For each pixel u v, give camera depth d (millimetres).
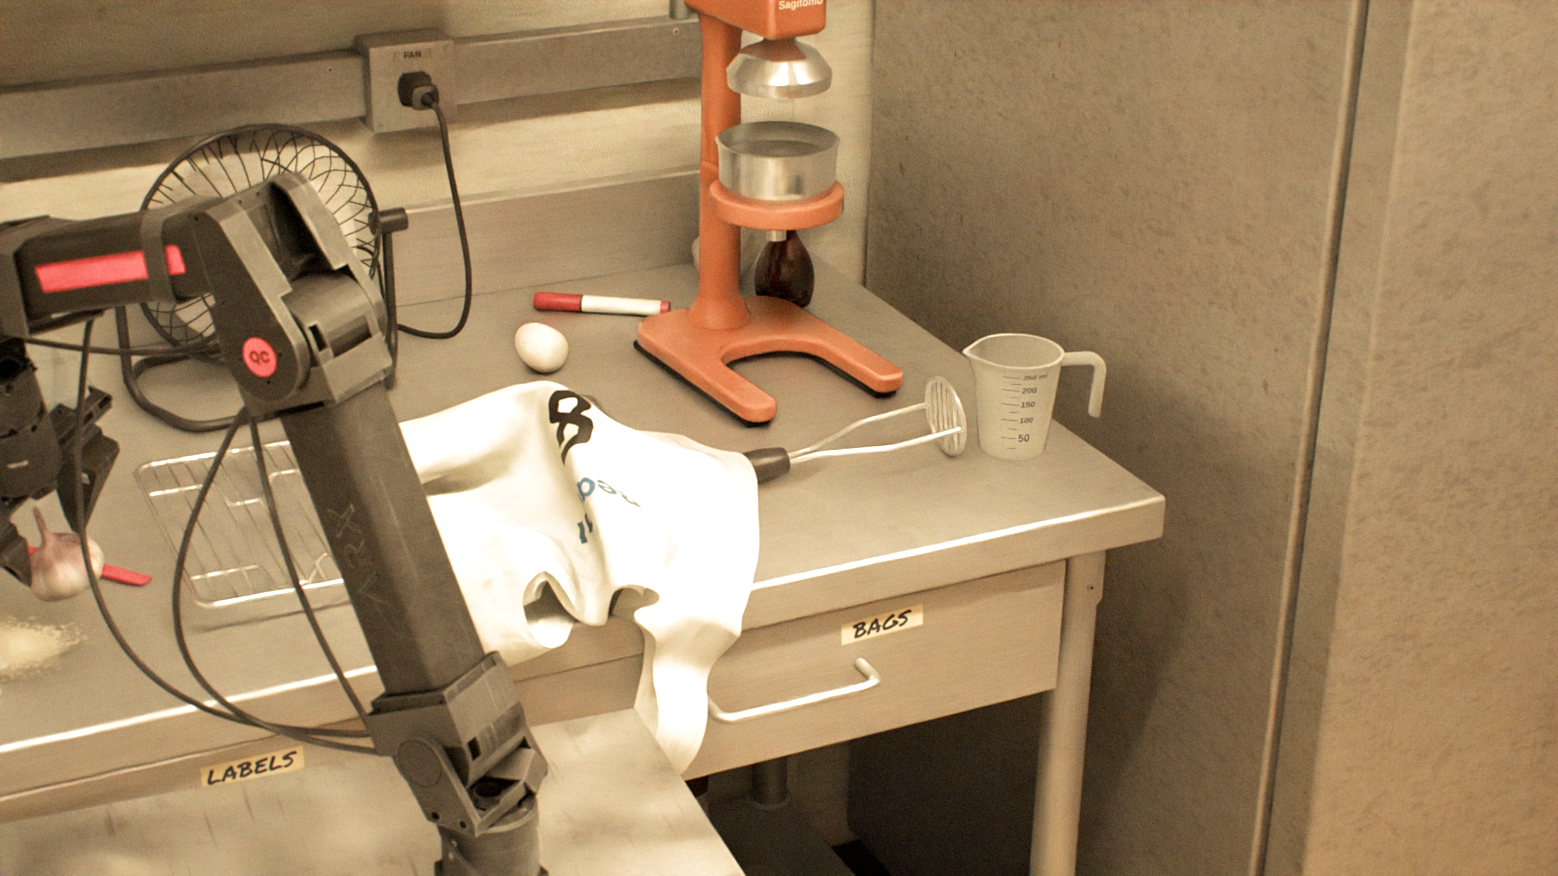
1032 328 2350
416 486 1463
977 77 2363
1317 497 1988
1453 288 1907
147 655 1775
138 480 1979
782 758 2781
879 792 2841
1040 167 2287
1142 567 2245
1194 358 2112
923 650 2010
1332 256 1929
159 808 1602
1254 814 2148
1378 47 1826
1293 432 2002
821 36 2537
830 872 2685
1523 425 2002
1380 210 1855
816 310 2424
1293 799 2090
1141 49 2105
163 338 2312
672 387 2241
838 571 1923
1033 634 2057
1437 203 1864
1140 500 2042
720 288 2301
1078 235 2247
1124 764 2333
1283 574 2048
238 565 1850
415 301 2415
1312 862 2094
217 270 1396
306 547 1876
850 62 2564
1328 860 2102
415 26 2333
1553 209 1923
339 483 1434
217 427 2132
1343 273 1908
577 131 2453
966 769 2632
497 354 2305
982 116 2367
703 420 2175
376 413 1443
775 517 2000
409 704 1466
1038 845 2212
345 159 2162
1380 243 1862
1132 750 2315
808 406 2207
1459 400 1958
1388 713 2064
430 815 1478
